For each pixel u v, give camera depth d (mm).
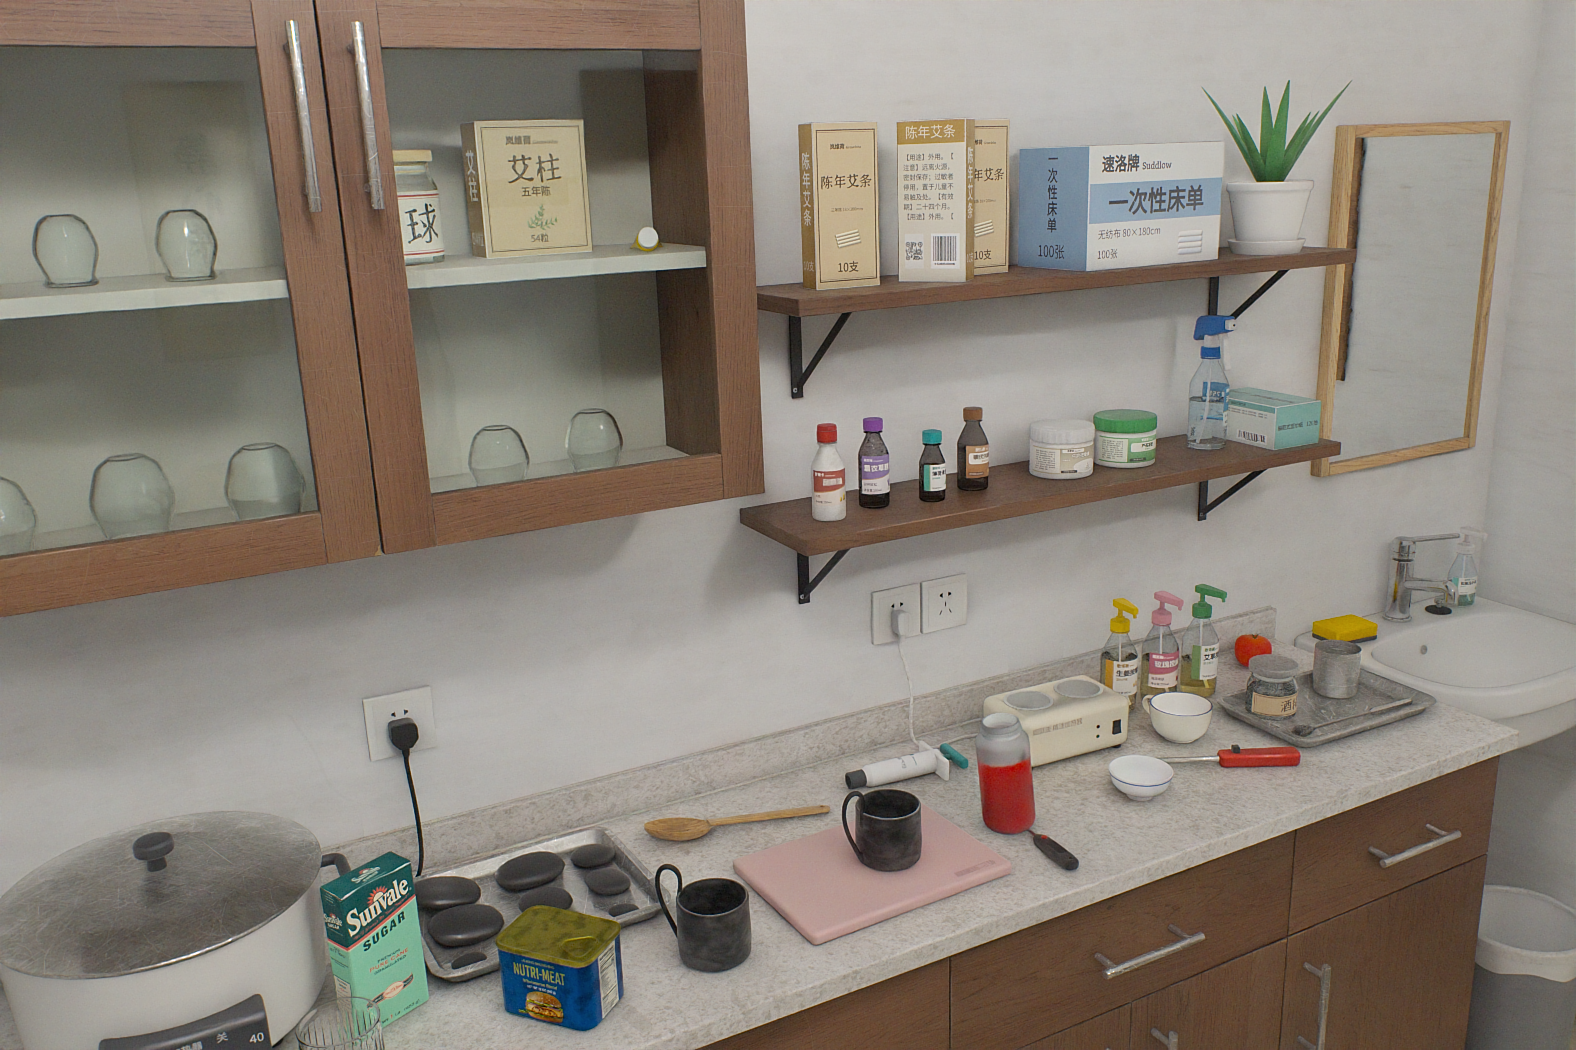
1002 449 2067
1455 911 2100
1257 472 2174
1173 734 2017
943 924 1580
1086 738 1985
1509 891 2650
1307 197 1995
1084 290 2073
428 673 1703
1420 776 1938
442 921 1567
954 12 1852
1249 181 2078
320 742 1656
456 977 1493
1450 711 2114
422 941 1544
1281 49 2155
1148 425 2000
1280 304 2285
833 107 1796
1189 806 1841
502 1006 1455
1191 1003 1834
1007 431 2063
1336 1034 2020
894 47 1819
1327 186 2275
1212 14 2071
